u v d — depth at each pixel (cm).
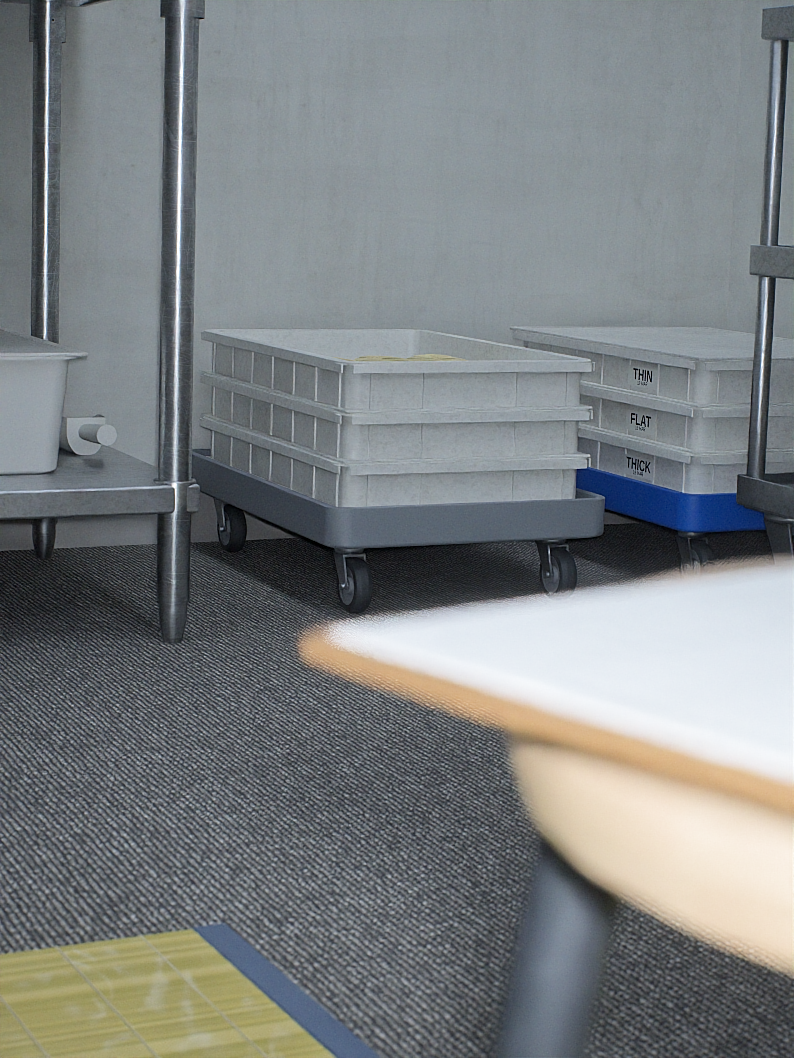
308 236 338.7
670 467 309.9
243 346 311.4
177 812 194.3
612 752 35.5
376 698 239.5
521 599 299.3
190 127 253.9
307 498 286.2
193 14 251.2
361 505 282.9
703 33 362.5
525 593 303.8
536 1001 46.8
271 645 264.9
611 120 357.8
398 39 339.7
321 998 151.2
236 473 310.3
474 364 285.1
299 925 165.9
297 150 335.6
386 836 189.2
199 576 308.9
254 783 204.4
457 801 200.6
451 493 288.1
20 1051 139.1
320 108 336.1
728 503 302.9
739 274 369.3
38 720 225.2
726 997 153.6
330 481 286.6
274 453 305.2
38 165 309.1
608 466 326.2
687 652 41.7
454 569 320.9
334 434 284.7
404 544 282.8
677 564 331.1
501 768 212.4
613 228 361.2
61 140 319.8
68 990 149.7
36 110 308.1
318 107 335.9
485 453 289.3
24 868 177.2
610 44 355.5
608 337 335.1
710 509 301.8
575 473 296.2
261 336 332.1
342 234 341.0
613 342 322.9
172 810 194.9
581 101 354.9
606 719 36.7
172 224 255.3
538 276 356.7
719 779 33.7
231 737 220.9
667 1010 150.8
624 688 38.6
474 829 192.0
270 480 306.7
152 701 234.9
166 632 263.9
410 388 283.2
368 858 182.9
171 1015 146.0
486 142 348.9
